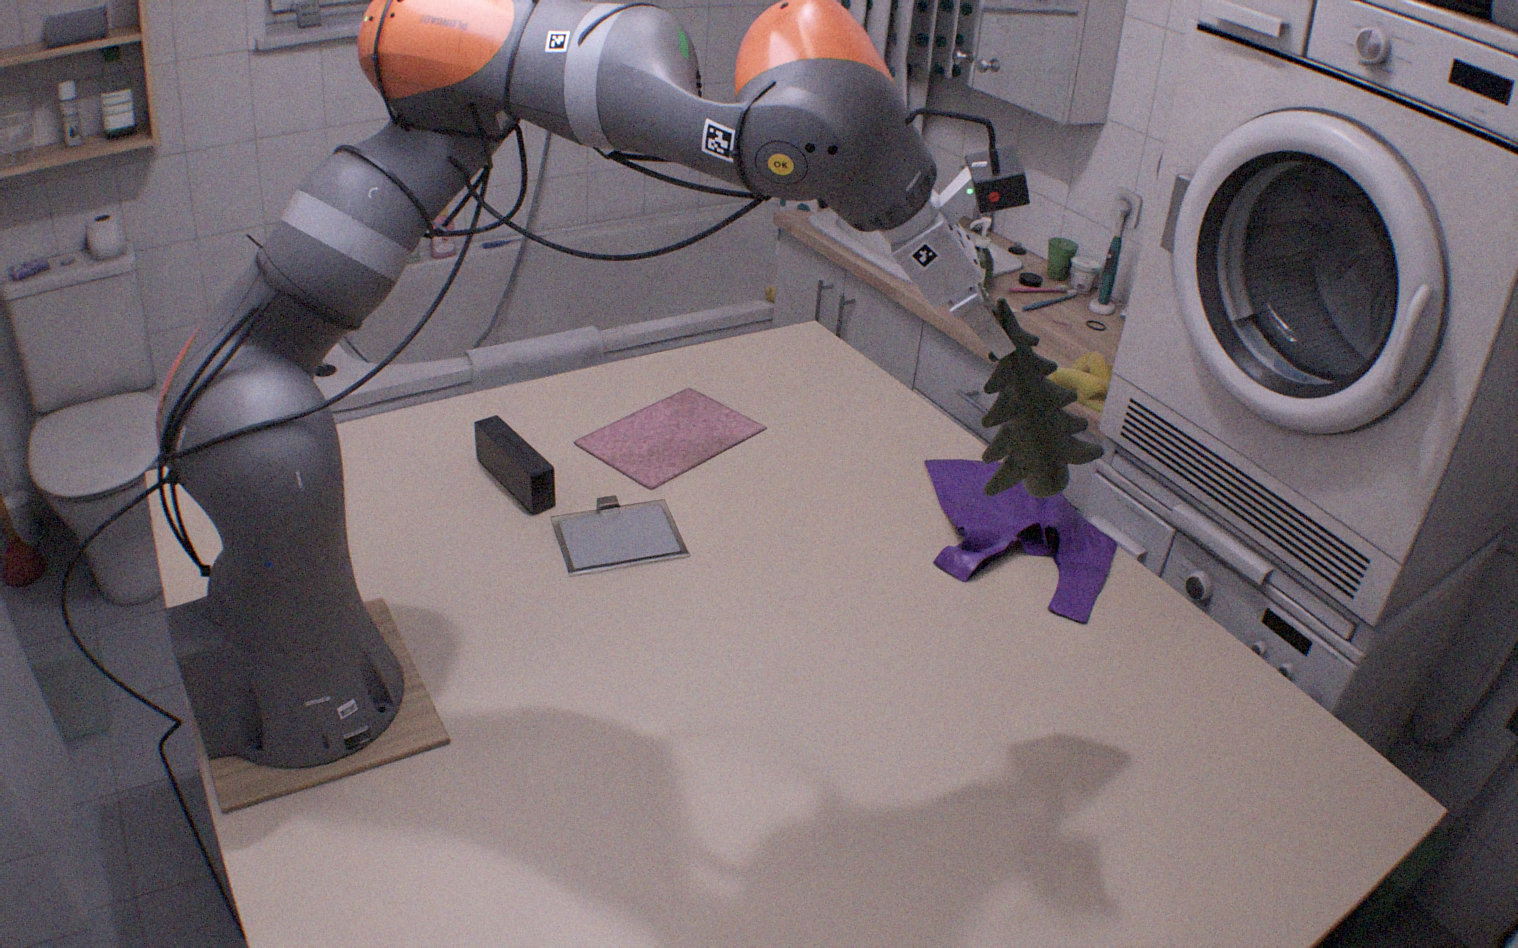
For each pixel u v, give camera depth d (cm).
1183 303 155.0
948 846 112.7
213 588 105.9
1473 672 185.4
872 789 119.1
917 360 246.7
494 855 107.1
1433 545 141.1
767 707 128.9
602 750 121.0
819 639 139.8
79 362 251.9
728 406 188.2
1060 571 154.0
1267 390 145.9
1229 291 155.0
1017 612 147.0
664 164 341.1
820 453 177.6
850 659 137.0
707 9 320.1
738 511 162.3
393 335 310.2
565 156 321.3
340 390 243.1
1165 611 149.0
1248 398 148.5
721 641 138.1
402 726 119.5
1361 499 139.6
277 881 100.4
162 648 244.5
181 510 150.8
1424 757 198.6
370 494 158.5
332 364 253.3
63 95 223.9
